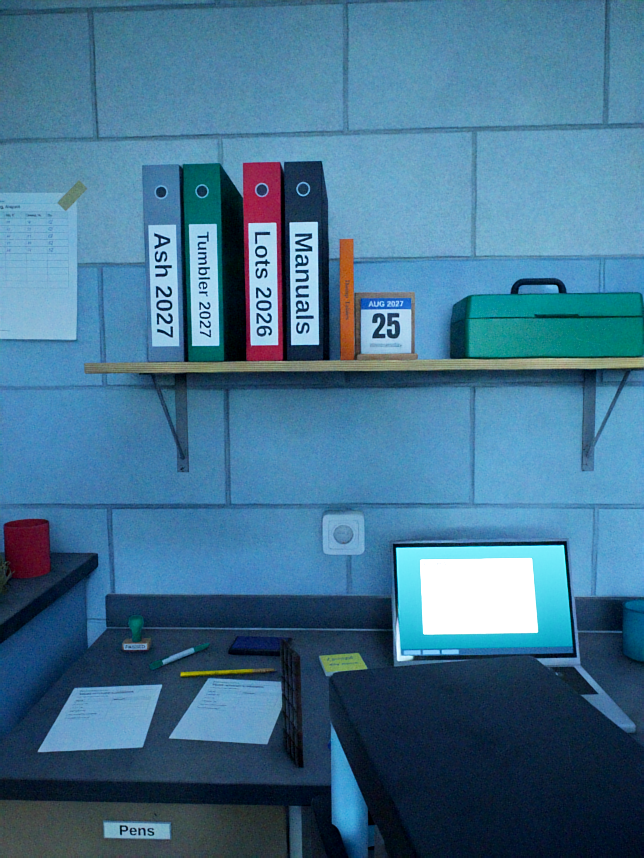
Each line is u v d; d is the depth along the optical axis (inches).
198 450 59.95
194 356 47.47
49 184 58.49
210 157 57.68
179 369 47.40
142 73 57.32
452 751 11.56
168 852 39.77
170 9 56.75
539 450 58.60
